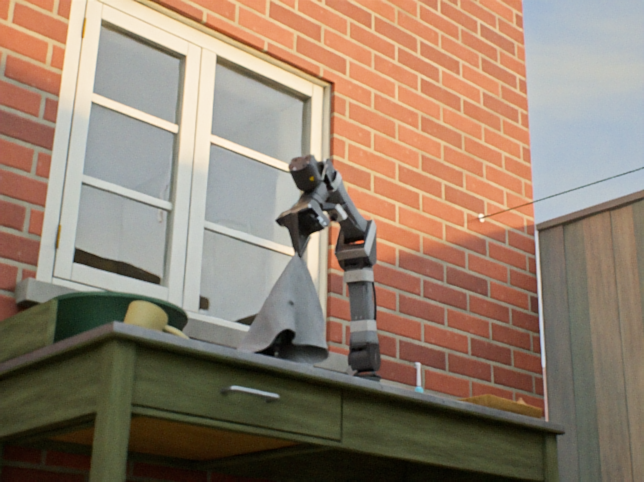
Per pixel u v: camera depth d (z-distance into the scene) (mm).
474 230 3506
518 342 3512
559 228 3722
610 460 3320
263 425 1982
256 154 2985
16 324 2098
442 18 3701
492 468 2412
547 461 2544
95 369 1842
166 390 1853
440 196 3427
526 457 2509
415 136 3418
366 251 2496
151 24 2821
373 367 2476
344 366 2856
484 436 2423
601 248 3559
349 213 2488
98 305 2077
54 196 2473
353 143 3198
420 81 3515
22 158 2395
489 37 3879
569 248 3676
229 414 1934
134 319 1894
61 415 1896
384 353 3051
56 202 2472
